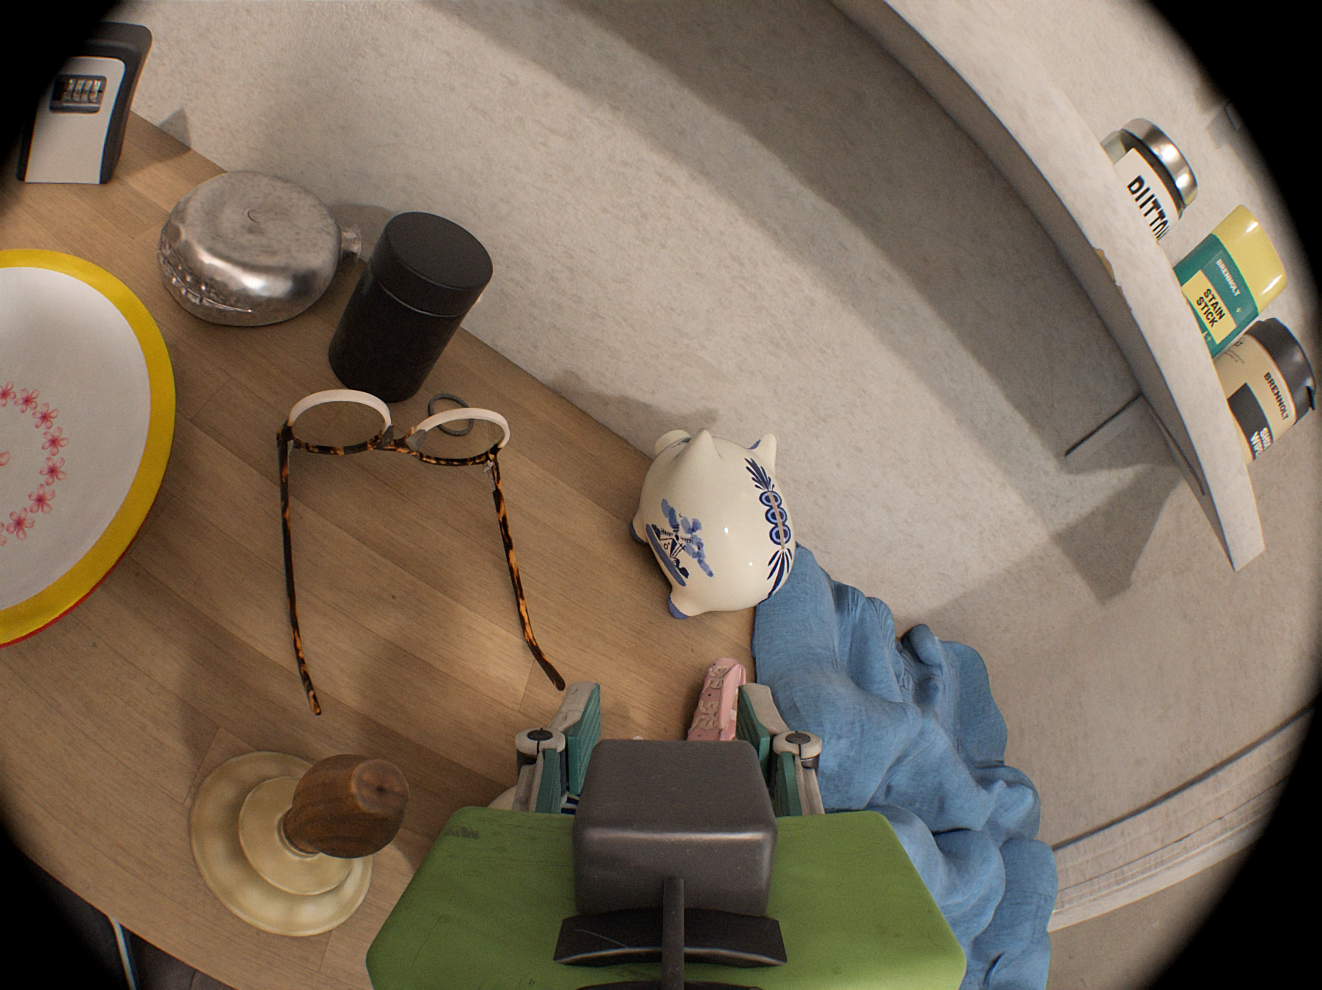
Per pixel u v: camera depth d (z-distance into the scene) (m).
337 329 0.355
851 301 0.405
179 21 0.292
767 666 0.441
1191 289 0.258
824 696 0.399
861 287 0.397
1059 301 0.366
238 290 0.300
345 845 0.116
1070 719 0.528
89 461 0.221
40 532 0.191
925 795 0.416
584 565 0.409
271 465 0.304
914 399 0.445
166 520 0.248
